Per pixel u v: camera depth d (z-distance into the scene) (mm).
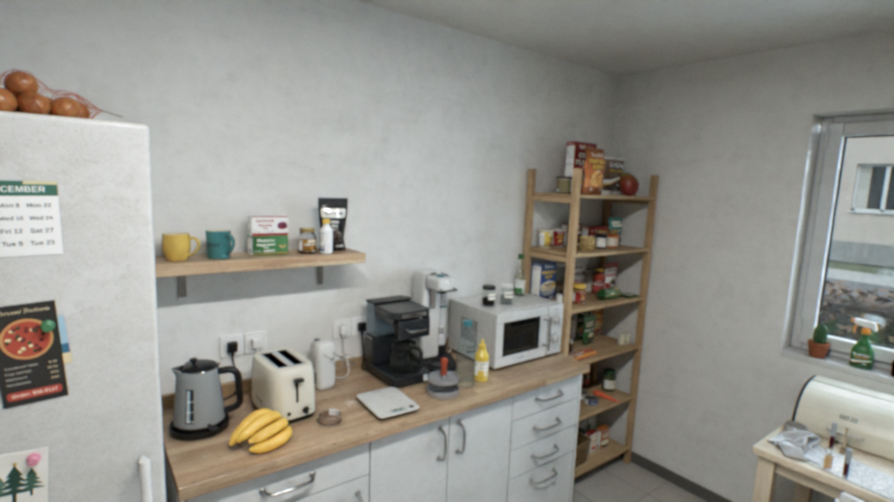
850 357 2263
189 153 1709
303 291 2032
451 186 2426
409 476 1834
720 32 2203
